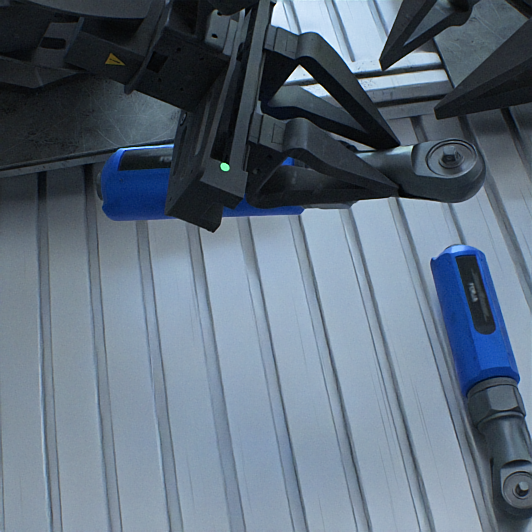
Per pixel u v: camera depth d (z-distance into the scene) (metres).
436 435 0.693
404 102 0.865
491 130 0.863
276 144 0.469
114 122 0.827
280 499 0.671
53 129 0.827
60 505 0.675
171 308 0.769
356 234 0.805
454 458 0.681
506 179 0.829
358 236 0.802
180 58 0.462
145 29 0.472
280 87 0.522
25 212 0.835
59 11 0.441
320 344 0.757
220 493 0.675
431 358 0.730
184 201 0.453
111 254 0.803
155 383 0.744
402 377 0.722
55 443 0.717
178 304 0.771
